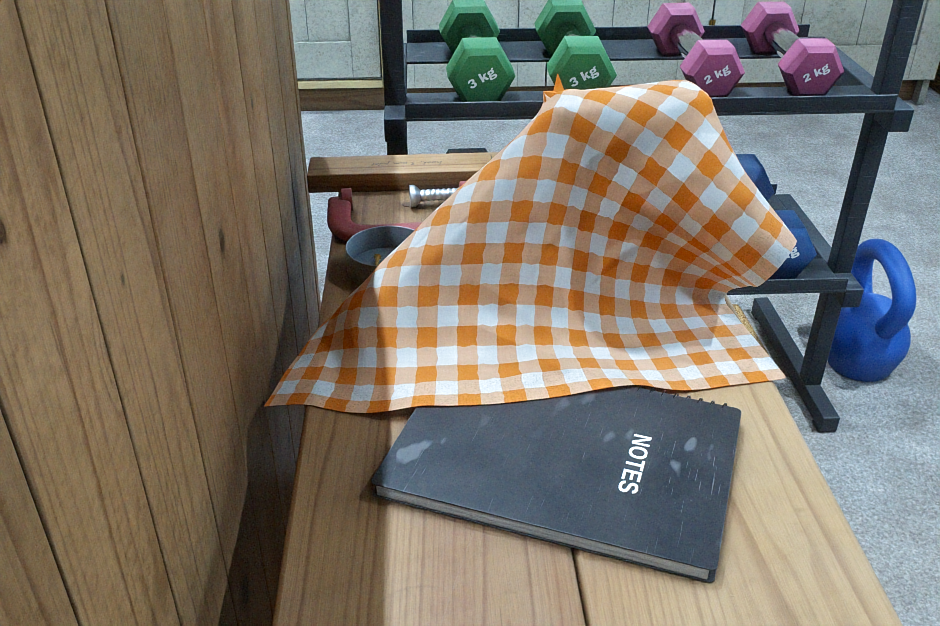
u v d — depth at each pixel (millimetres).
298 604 503
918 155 2133
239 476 642
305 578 518
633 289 727
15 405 300
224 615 586
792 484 581
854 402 1376
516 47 1279
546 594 509
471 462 581
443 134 2238
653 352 696
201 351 545
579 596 510
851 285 1229
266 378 757
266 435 750
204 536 540
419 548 536
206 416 553
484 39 1080
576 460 582
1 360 291
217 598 568
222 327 602
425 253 662
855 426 1331
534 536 542
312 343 708
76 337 353
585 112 637
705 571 512
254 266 718
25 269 310
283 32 900
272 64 829
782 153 2142
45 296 326
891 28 1083
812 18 2252
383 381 655
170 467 474
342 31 2240
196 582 520
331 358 682
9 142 301
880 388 1405
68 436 343
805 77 1096
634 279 725
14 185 304
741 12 2228
